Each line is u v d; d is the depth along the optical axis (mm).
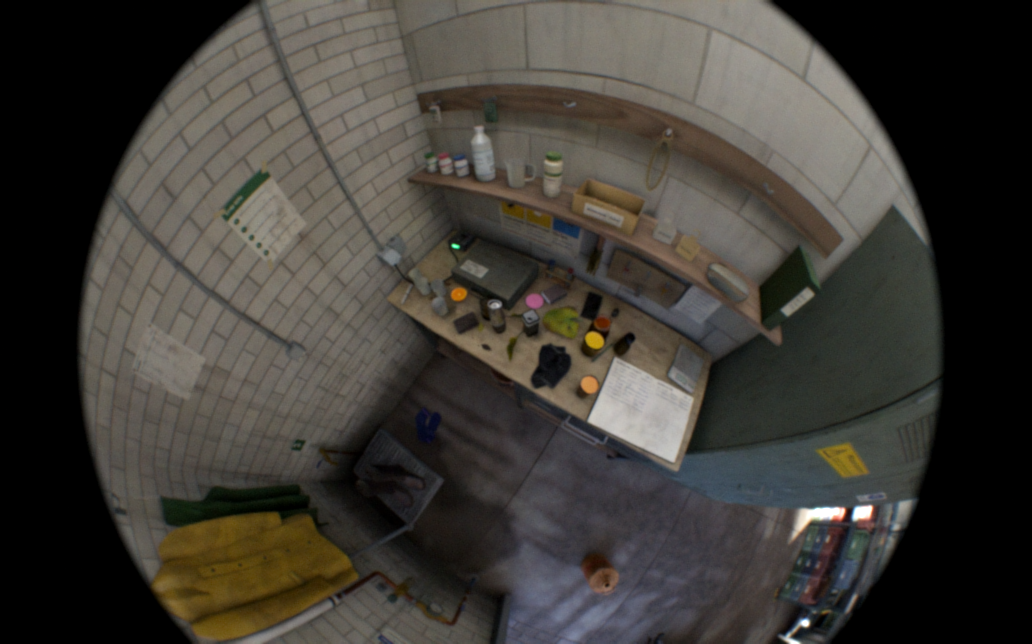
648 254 590
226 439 534
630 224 579
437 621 706
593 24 205
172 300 225
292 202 525
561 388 933
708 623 708
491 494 1515
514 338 1025
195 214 208
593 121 470
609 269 959
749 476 597
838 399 196
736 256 555
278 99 224
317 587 378
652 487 1431
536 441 1653
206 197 218
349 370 1201
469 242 1247
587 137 561
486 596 1140
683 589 989
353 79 374
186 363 321
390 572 911
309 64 204
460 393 1829
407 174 894
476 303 1117
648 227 629
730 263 591
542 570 1251
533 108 513
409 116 681
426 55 423
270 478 819
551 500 1473
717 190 444
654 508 1361
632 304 1100
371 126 586
